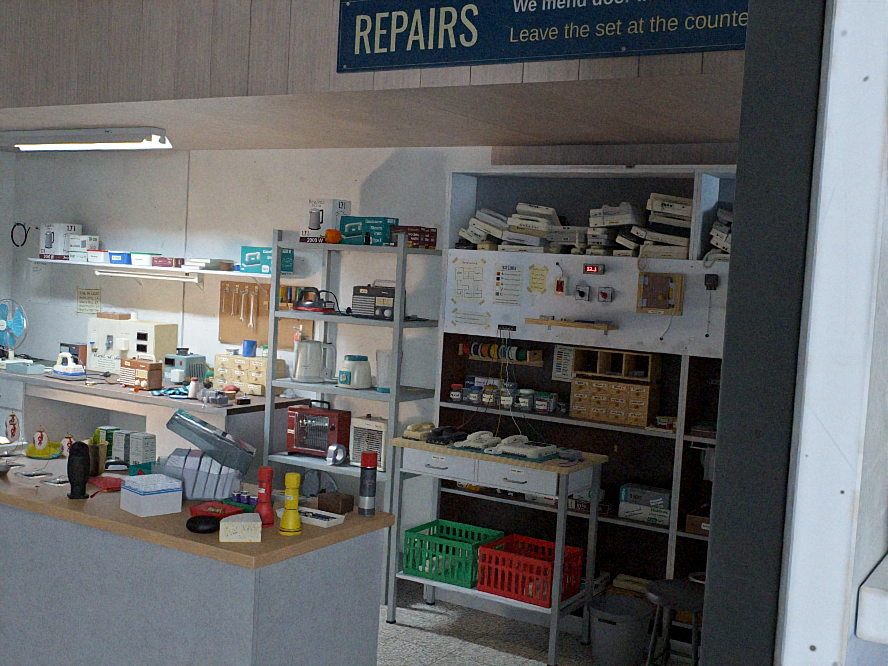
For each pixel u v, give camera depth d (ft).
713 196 14.951
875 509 1.067
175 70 13.716
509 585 15.403
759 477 1.841
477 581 15.388
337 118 14.781
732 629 1.875
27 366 20.246
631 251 15.099
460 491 16.676
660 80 10.554
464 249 16.497
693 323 14.591
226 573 9.238
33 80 15.226
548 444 15.172
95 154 22.129
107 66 14.400
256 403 18.125
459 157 17.444
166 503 10.202
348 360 17.232
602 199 16.084
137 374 19.039
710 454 14.583
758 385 1.837
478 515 17.422
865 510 1.015
